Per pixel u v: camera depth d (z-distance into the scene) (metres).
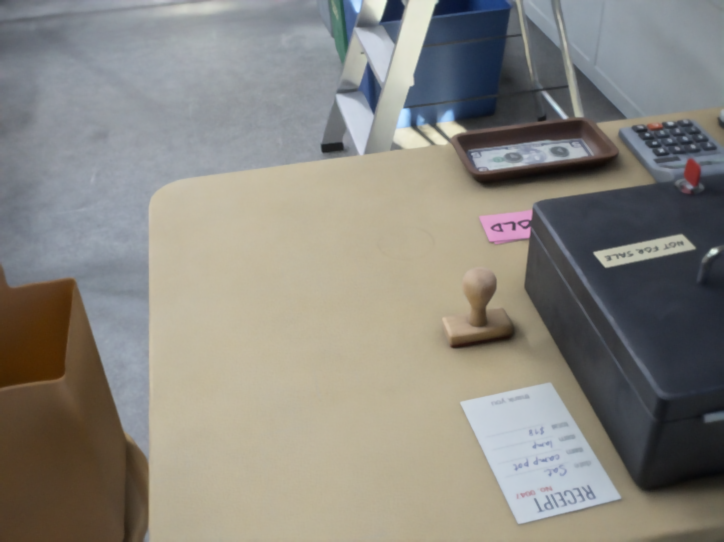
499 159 1.047
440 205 0.980
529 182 1.011
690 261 0.705
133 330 1.951
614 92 2.695
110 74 3.073
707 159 1.012
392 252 0.911
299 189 1.019
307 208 0.986
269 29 3.353
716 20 2.100
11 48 3.301
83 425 0.826
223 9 3.545
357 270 0.889
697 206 0.769
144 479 1.009
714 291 0.673
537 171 1.011
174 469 0.689
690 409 0.600
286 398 0.747
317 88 2.916
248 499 0.662
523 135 1.080
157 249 0.932
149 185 2.453
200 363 0.786
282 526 0.641
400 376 0.763
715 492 0.651
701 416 0.607
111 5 3.634
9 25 3.495
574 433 0.701
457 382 0.754
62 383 0.782
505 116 2.703
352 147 2.583
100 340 1.928
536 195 0.989
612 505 0.645
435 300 0.845
